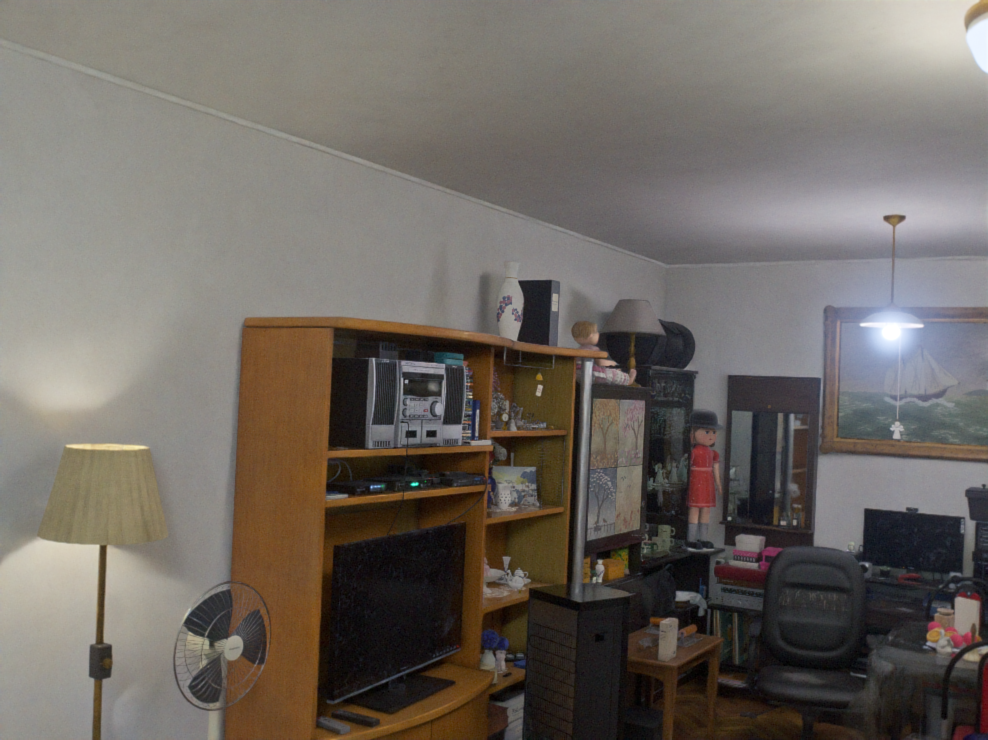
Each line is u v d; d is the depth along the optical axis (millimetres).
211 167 3428
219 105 3364
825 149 3578
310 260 3866
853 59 2629
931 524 5699
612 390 5278
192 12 2508
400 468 4077
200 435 3421
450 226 4664
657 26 2475
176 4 2456
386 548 3722
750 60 2686
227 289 3508
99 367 3068
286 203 3745
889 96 2924
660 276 6797
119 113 3100
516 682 4577
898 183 4048
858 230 5172
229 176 3500
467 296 4800
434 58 2799
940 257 5891
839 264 6240
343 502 3435
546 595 4217
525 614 5018
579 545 4924
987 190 4078
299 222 3808
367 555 3611
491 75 2929
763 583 5923
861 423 6110
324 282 3937
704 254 6298
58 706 2963
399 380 3687
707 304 6709
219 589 3509
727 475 6486
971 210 4501
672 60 2721
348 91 3149
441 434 3909
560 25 2502
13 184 2802
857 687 4773
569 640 4106
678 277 6832
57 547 2955
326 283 3947
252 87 3143
